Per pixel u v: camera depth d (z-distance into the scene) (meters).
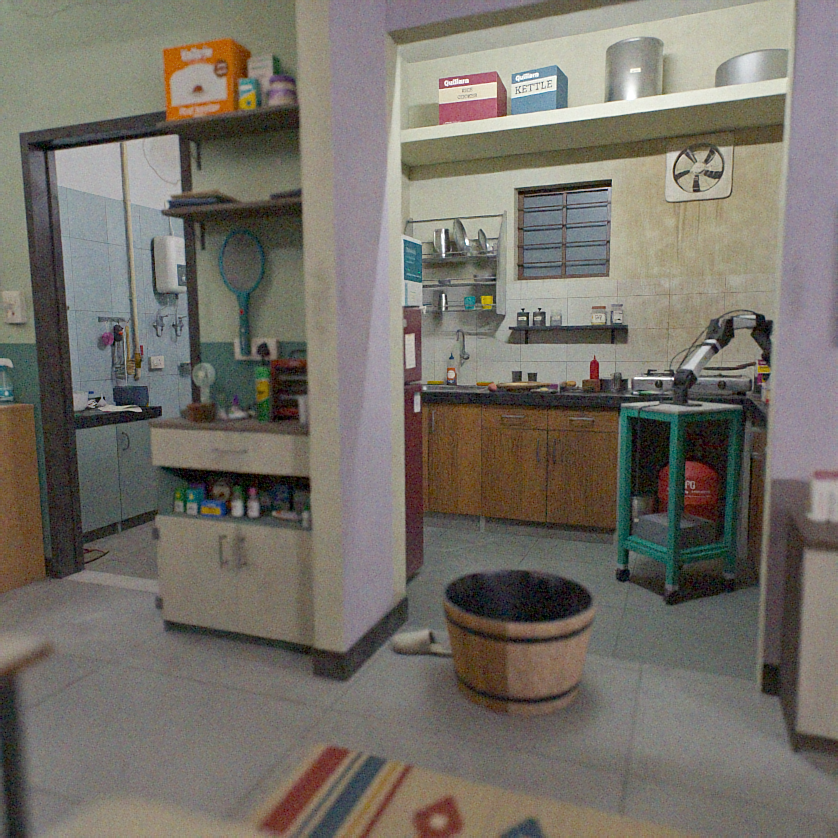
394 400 2.657
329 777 1.823
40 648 0.952
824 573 1.827
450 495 4.120
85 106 3.000
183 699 2.232
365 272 2.382
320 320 2.222
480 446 4.016
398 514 2.733
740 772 1.840
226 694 2.259
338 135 2.171
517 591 2.502
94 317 4.484
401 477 2.749
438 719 2.097
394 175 2.585
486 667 2.100
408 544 3.181
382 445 2.566
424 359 4.720
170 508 2.734
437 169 4.535
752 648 2.557
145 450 4.296
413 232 4.646
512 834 1.611
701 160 3.935
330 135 2.136
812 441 2.116
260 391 2.530
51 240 3.260
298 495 2.673
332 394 2.237
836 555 1.812
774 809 1.699
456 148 4.172
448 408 4.063
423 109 4.525
